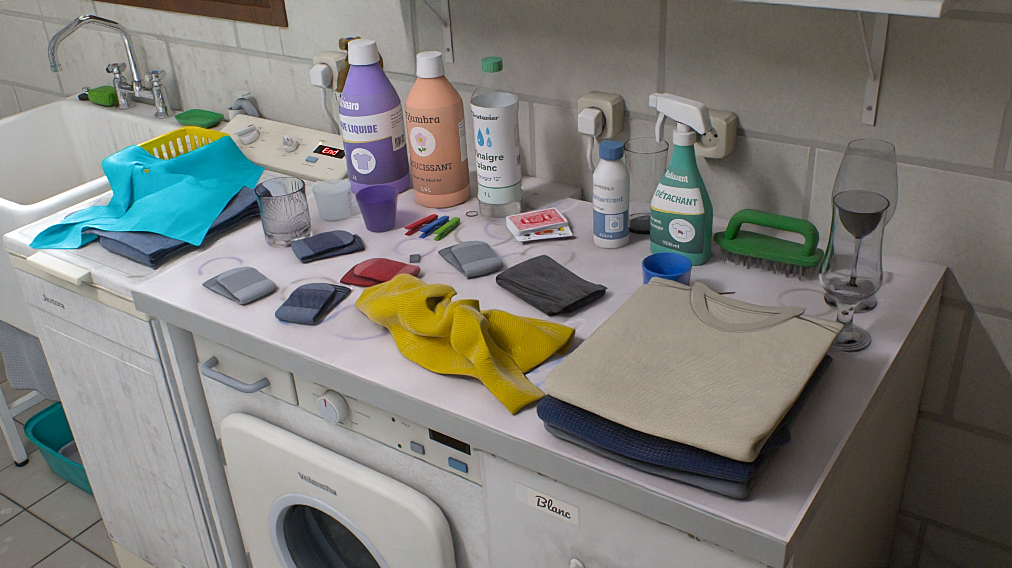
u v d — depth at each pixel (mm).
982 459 1498
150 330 1558
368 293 1365
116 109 2327
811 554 1049
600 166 1447
